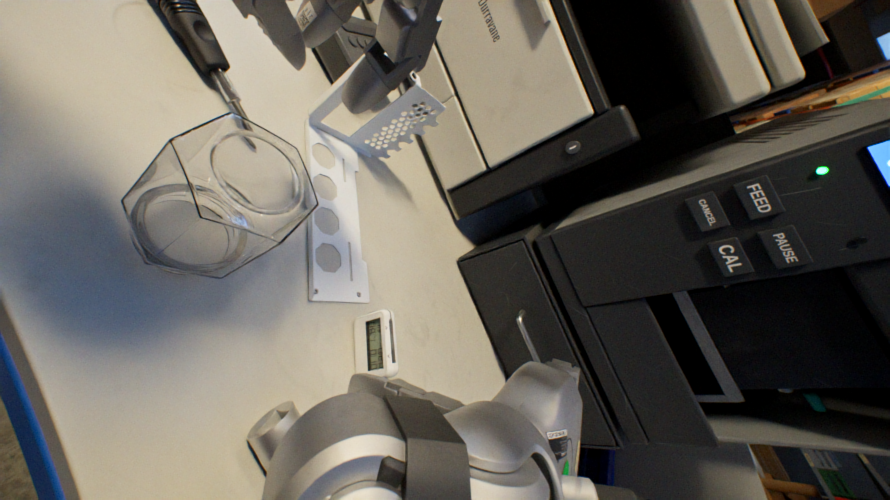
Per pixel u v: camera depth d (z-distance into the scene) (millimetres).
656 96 714
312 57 420
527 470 132
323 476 104
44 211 204
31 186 204
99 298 206
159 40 286
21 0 234
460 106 492
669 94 703
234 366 243
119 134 242
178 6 280
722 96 396
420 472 110
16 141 207
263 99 341
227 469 223
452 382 413
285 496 103
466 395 425
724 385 375
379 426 119
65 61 236
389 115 380
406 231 444
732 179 324
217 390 232
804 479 10860
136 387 205
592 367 461
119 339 206
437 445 117
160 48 284
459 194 523
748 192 318
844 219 302
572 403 200
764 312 352
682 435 401
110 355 202
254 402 245
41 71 226
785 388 357
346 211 371
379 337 307
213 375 233
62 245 203
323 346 298
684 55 488
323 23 229
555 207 673
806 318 340
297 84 384
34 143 211
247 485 229
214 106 299
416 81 345
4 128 206
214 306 246
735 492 564
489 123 470
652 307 730
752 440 383
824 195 304
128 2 280
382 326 302
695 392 403
